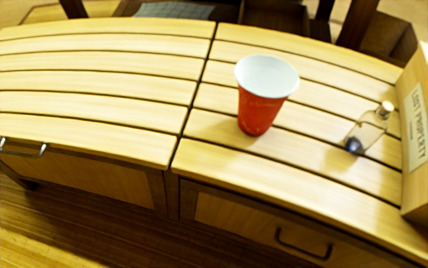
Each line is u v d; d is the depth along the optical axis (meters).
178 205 0.549
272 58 0.242
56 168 0.642
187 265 0.742
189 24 0.404
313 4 0.610
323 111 0.295
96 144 0.443
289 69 0.233
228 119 0.356
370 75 0.251
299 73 0.309
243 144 0.343
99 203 0.883
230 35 0.367
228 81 0.362
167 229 0.782
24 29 0.587
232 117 0.355
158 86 0.413
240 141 0.345
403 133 0.221
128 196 0.633
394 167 0.236
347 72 0.270
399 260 0.255
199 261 0.729
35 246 0.952
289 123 0.314
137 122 0.419
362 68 0.256
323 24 0.452
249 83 0.291
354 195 0.264
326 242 0.356
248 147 0.339
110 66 0.459
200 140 0.378
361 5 0.214
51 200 0.958
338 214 0.274
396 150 0.233
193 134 0.377
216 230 0.577
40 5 1.226
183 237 0.758
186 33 0.404
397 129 0.231
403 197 0.223
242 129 0.342
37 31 0.565
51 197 0.959
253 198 0.367
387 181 0.240
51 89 0.507
